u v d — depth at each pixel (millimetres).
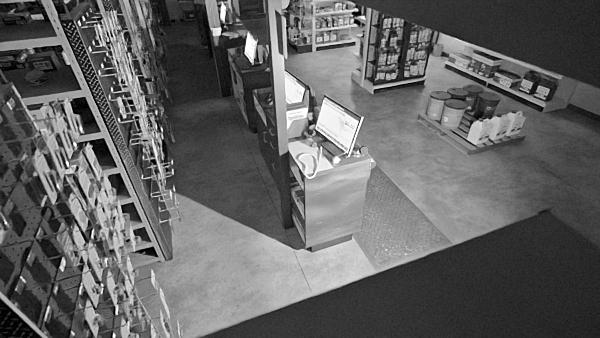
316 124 2911
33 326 870
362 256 3113
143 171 2715
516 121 4476
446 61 7112
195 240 3319
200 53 8451
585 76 502
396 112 5523
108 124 2207
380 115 5447
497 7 613
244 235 3359
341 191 2803
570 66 519
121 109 2252
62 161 935
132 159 2450
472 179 4023
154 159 4386
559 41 526
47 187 838
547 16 534
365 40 5919
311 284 2879
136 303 1762
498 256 473
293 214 3405
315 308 414
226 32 5982
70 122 1083
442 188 3896
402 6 867
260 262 3081
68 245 866
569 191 3805
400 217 3512
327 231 3052
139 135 2855
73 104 2499
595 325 389
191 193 3918
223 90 6102
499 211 3564
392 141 4776
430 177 4072
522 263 462
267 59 4702
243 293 2821
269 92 3626
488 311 406
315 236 3030
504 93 5973
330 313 408
